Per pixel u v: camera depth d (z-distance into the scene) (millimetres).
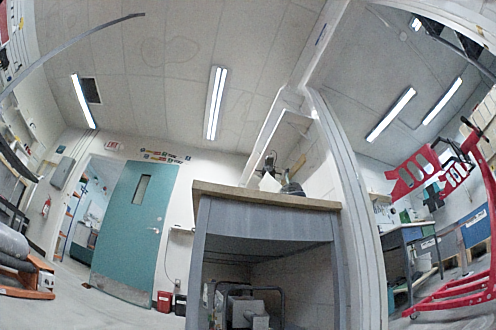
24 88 769
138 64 1610
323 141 1018
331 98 2039
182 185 2463
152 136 2701
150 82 1856
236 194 643
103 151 2312
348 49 1443
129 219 1825
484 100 495
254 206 674
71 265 1583
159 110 2256
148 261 1590
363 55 1457
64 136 2124
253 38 1476
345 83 1822
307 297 808
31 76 830
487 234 618
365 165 2760
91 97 1866
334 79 1802
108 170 3666
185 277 1764
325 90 1951
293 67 1741
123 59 1500
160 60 1620
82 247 2400
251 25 1351
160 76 1801
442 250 1384
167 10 1119
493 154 466
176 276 1736
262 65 1746
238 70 1806
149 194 2080
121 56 1459
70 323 296
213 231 573
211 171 2746
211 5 1147
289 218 684
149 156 2558
